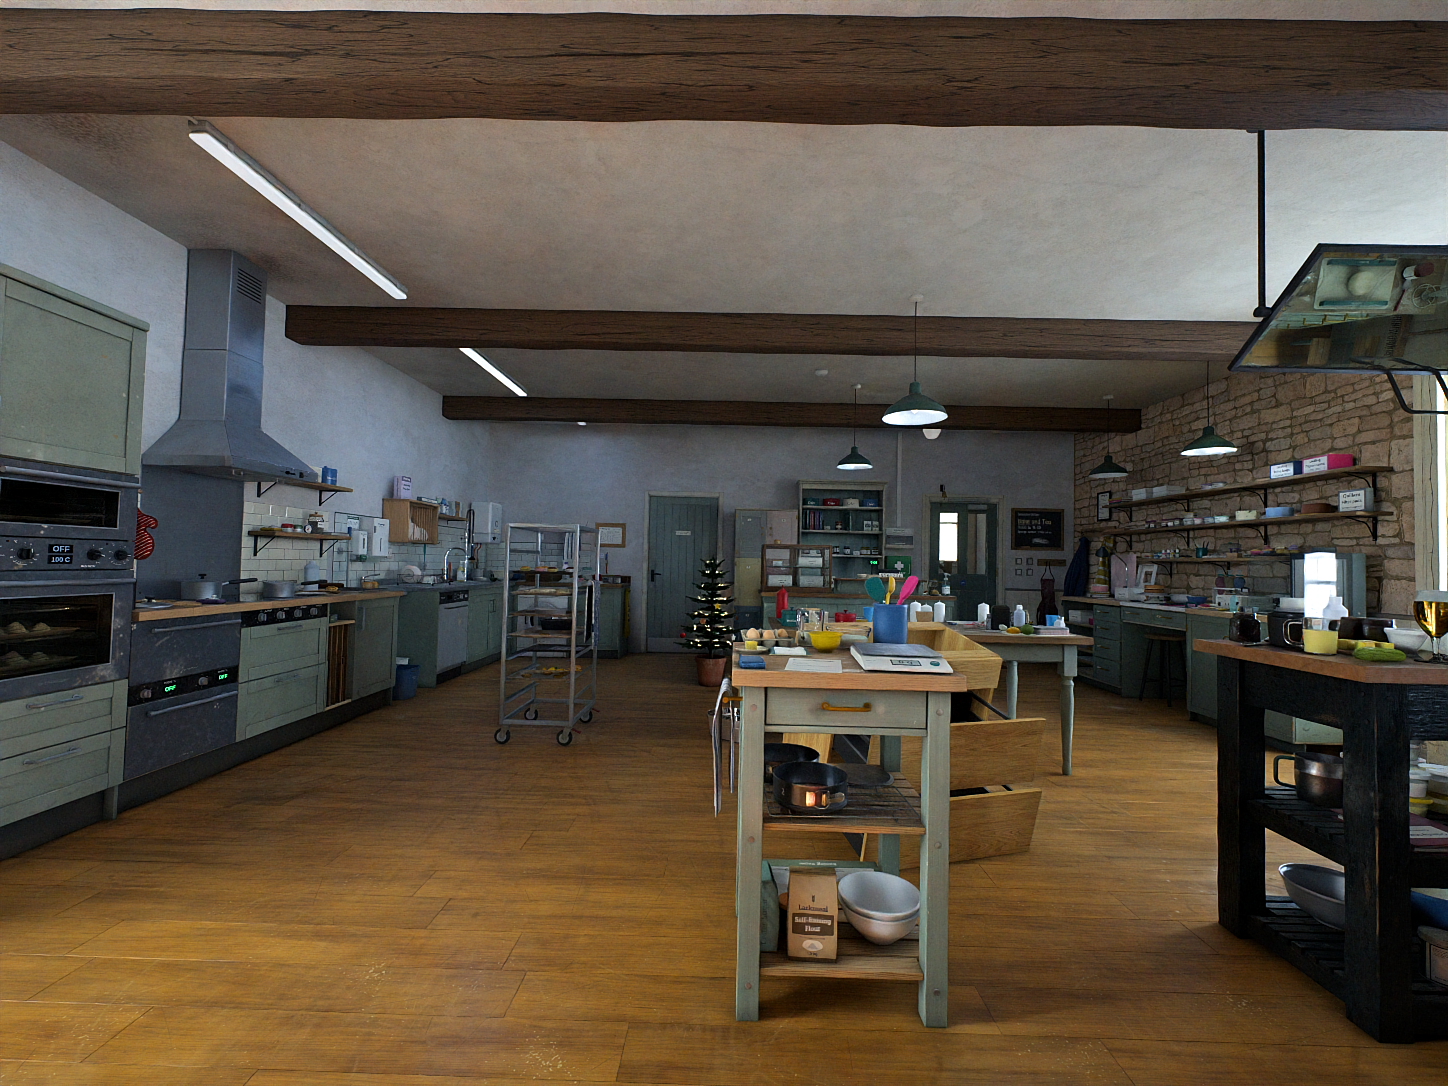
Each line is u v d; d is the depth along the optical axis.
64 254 2.936
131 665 2.698
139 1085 1.341
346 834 2.568
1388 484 4.088
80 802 2.560
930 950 1.568
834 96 2.020
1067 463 7.896
